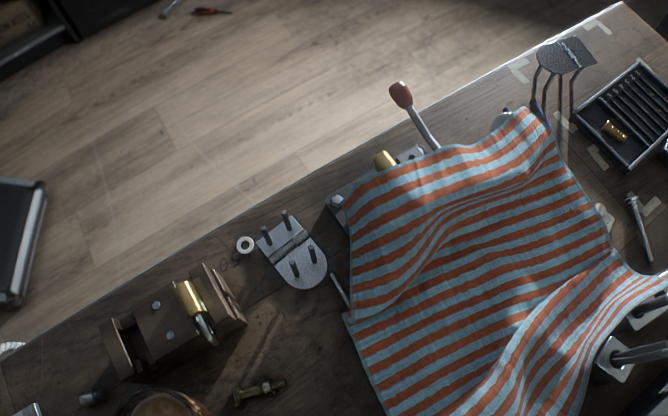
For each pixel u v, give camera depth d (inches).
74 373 17.19
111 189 59.02
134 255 55.08
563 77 22.74
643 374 16.55
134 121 63.50
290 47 68.19
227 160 60.26
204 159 60.44
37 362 17.36
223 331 16.69
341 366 17.24
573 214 19.14
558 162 20.08
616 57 23.35
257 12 71.70
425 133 18.03
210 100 64.49
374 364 16.77
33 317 51.90
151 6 73.65
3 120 64.91
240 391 16.60
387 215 16.39
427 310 17.88
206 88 65.44
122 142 62.08
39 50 68.58
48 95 66.48
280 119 62.70
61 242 56.02
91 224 56.97
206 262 19.09
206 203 57.76
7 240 52.01
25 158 61.69
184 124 62.92
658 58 23.36
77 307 52.41
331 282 18.61
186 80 66.24
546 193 19.81
